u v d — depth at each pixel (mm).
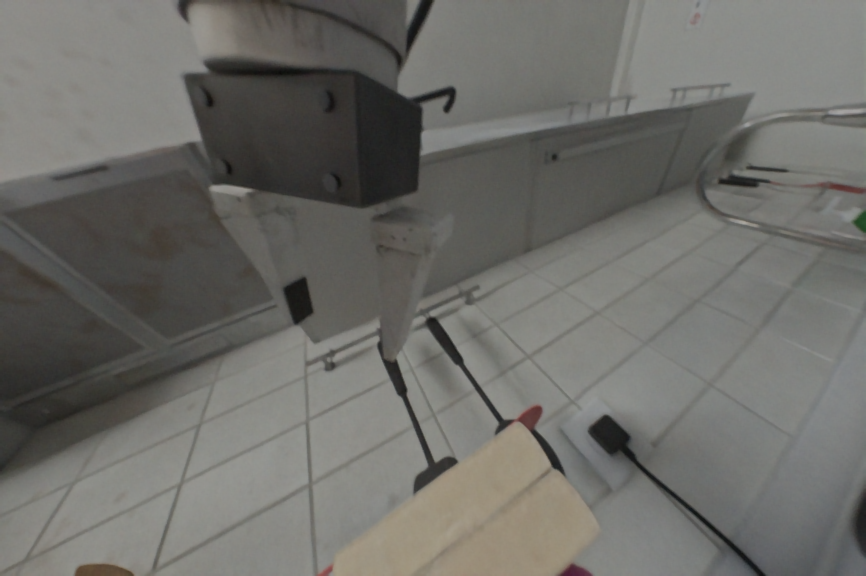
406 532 117
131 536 277
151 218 364
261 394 432
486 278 631
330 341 522
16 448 387
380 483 300
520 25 1116
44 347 372
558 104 1454
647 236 692
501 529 100
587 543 88
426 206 479
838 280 454
